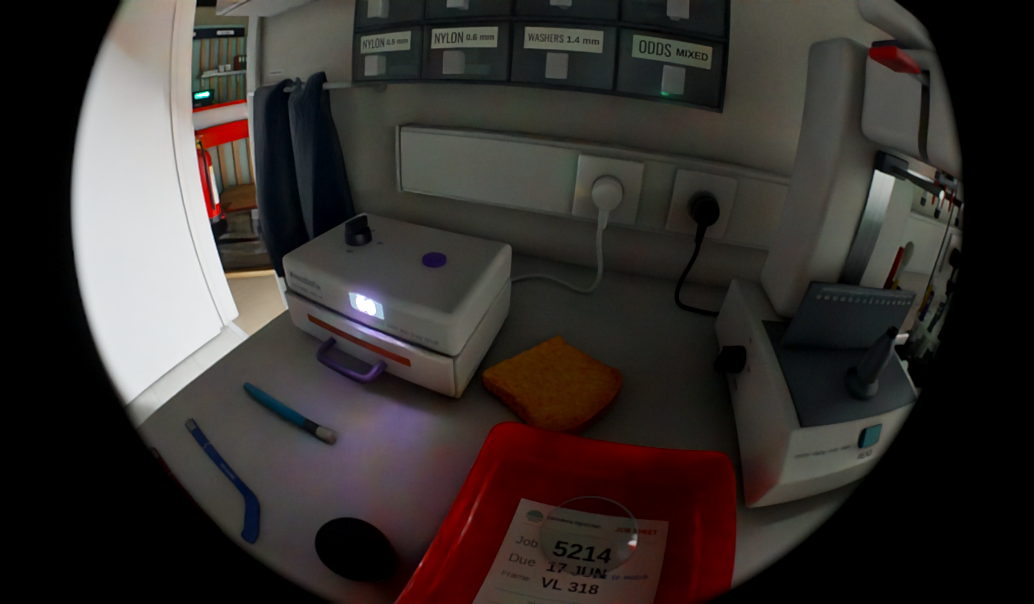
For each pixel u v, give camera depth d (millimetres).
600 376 277
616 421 246
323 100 525
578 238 498
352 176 589
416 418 239
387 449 204
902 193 171
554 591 101
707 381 281
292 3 476
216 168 2130
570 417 233
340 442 200
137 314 738
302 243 652
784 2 303
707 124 394
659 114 411
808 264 226
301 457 175
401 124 488
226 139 2168
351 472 177
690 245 450
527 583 108
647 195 407
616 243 483
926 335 165
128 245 723
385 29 335
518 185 454
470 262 305
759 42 336
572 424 226
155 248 872
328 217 579
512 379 270
